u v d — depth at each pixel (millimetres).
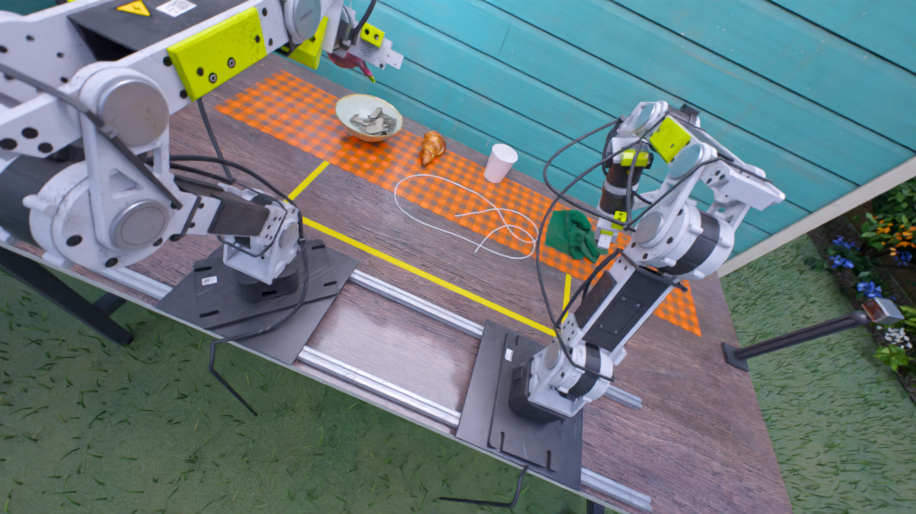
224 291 528
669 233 365
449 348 627
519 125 1136
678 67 890
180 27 225
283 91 918
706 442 681
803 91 851
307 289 571
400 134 969
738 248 1231
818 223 1070
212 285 528
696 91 917
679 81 911
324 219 712
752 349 807
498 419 543
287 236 464
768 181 343
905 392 2279
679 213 363
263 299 534
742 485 649
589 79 972
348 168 822
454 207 858
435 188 878
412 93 1167
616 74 944
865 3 717
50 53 204
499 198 936
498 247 823
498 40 968
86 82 179
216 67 244
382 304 638
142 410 994
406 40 1045
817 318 2440
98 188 204
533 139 1158
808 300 2564
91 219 214
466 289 719
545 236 901
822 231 3465
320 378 533
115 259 243
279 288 530
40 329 1043
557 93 1028
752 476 668
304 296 531
